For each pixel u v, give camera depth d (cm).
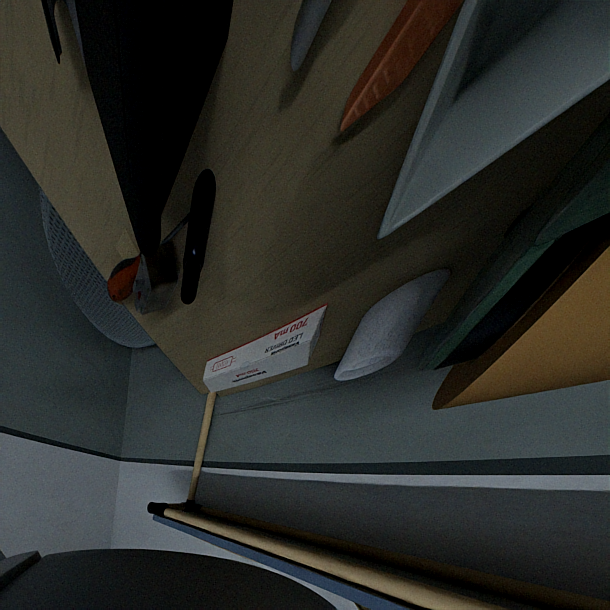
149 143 16.0
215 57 18.8
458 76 17.9
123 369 94.3
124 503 102.4
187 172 23.0
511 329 21.8
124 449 101.9
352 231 26.0
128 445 99.1
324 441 44.6
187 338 39.4
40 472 76.1
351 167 22.7
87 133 22.8
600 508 31.8
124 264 28.8
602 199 17.1
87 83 21.2
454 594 21.3
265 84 20.0
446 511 36.3
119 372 92.9
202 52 17.7
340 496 42.9
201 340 39.4
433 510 36.9
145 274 26.6
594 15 17.3
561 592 30.2
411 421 38.2
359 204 24.5
